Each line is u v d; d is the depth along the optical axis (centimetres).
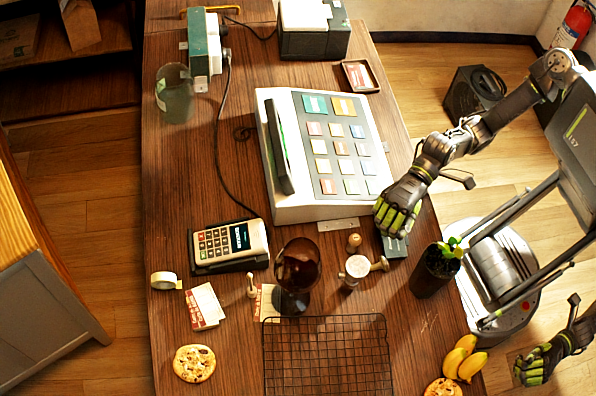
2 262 106.2
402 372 101.8
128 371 181.3
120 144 235.2
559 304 208.0
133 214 216.7
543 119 260.0
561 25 244.4
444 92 269.0
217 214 118.1
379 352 103.9
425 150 109.9
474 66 239.2
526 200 171.0
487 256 178.9
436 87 270.5
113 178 225.2
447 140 108.7
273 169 114.7
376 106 139.1
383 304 109.7
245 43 148.3
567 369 191.4
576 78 110.6
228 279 110.1
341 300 109.5
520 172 245.2
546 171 247.3
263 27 152.6
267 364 101.0
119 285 199.3
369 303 109.6
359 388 99.5
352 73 144.1
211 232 110.2
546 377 91.5
